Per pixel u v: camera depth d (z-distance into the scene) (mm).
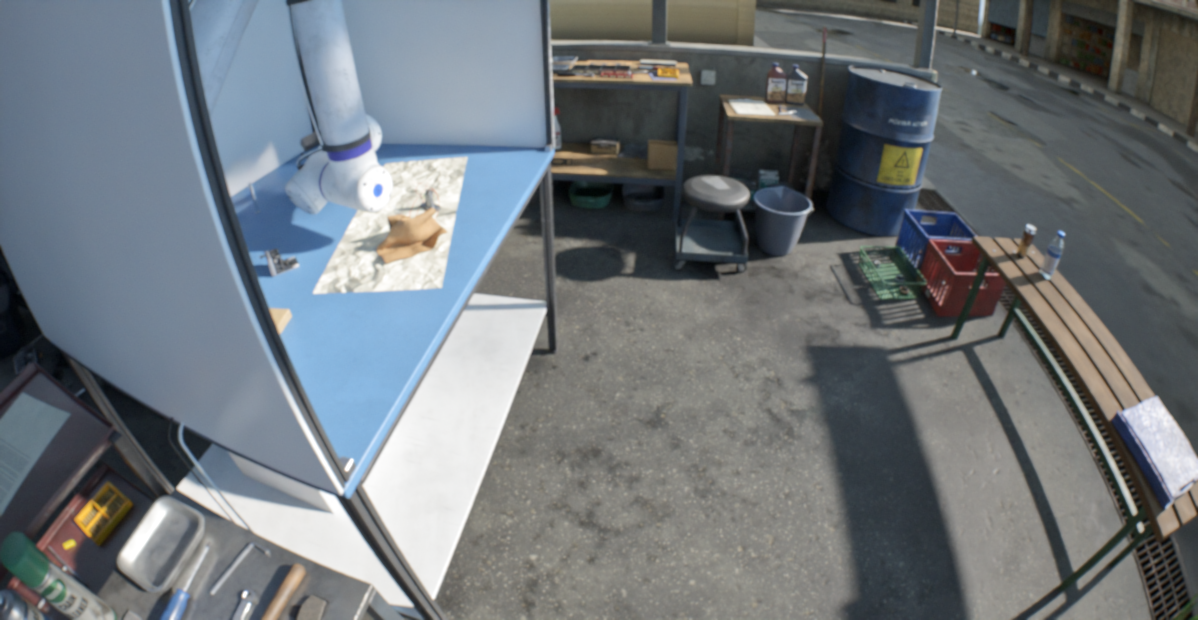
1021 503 932
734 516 1194
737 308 2064
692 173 3243
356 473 540
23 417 506
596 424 1559
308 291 893
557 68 2745
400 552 658
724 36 9173
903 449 1279
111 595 388
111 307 477
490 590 1039
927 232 2304
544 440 1507
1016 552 794
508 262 2484
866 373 1622
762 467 1335
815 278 2212
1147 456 493
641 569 1080
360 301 865
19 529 320
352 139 924
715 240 2428
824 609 876
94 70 306
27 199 451
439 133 1615
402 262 982
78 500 651
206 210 336
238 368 430
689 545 1131
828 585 936
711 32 9198
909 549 957
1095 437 872
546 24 1365
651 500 1279
